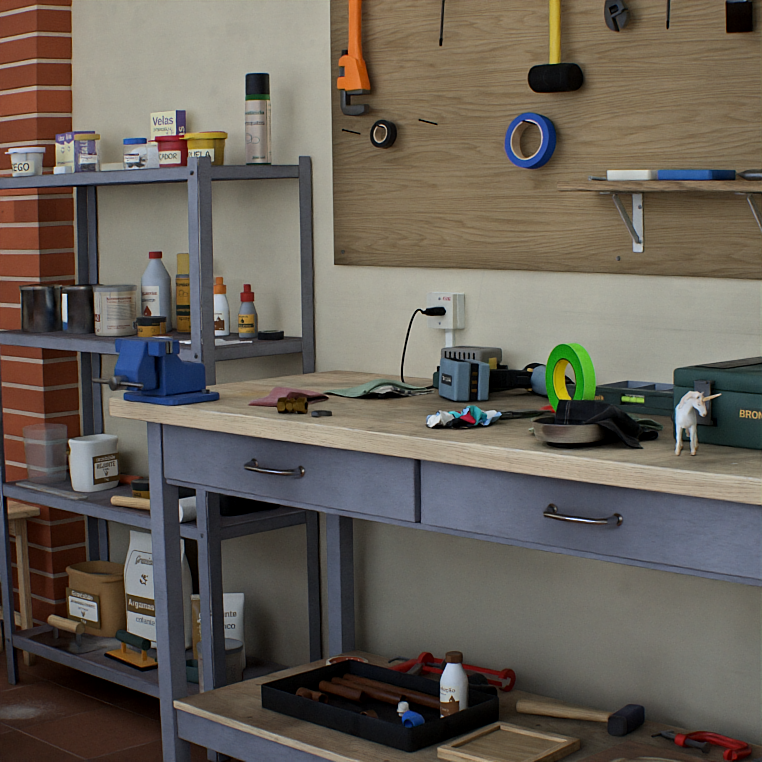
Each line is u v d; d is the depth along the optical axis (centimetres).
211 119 396.2
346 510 290.1
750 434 248.0
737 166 291.7
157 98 410.5
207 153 355.6
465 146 337.6
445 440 264.3
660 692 317.6
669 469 233.6
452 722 307.0
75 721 394.5
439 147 342.7
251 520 368.5
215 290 385.5
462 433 271.3
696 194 298.8
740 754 286.8
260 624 401.9
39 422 440.9
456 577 353.8
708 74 293.7
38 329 408.5
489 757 289.9
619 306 316.1
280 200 381.4
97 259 434.9
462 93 336.6
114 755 369.7
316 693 326.9
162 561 330.2
